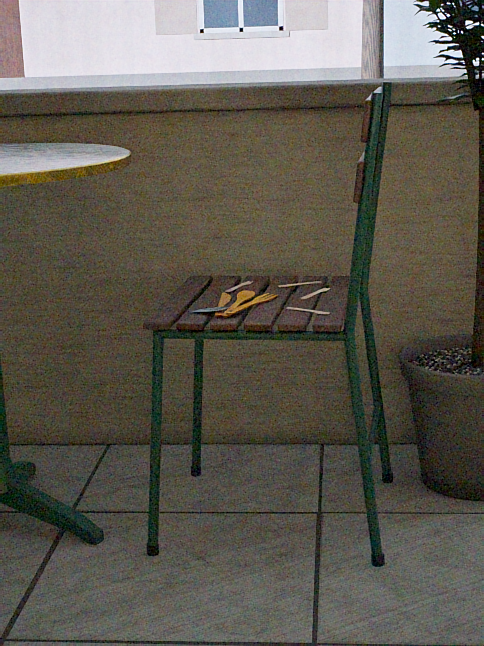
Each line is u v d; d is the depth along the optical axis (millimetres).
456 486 2315
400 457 2565
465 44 2177
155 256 2576
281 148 2491
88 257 2590
